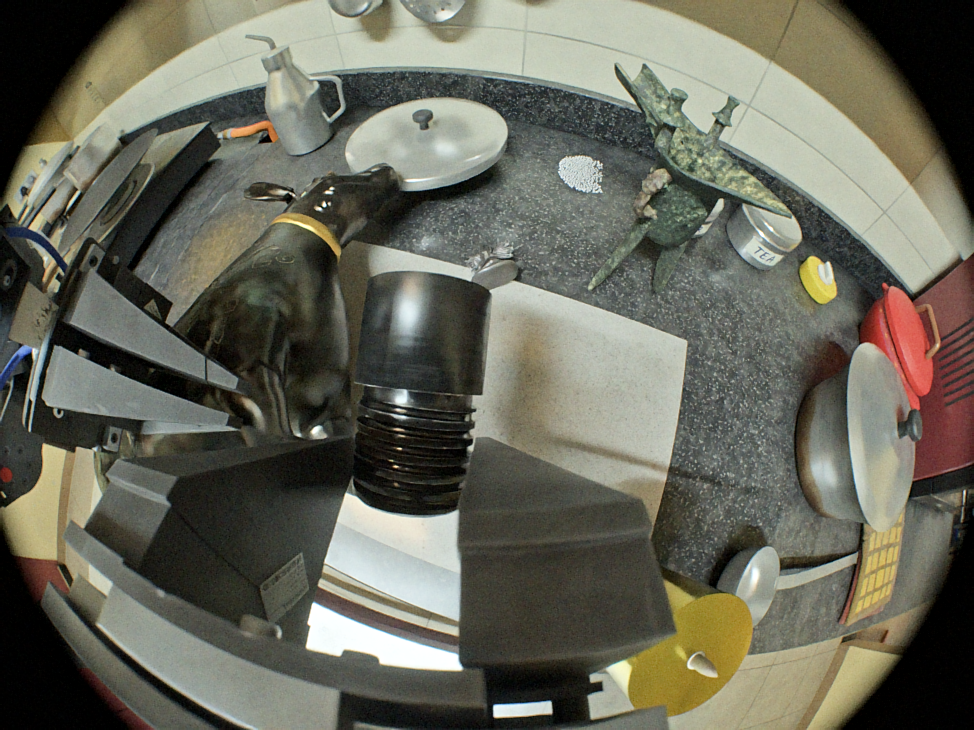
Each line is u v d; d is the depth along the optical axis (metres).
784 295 0.315
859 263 0.309
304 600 0.073
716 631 0.102
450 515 0.240
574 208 0.346
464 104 0.343
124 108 0.406
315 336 0.185
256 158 0.407
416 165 0.297
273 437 0.128
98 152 0.261
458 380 0.113
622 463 0.252
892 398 0.158
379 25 0.305
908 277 0.251
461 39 0.316
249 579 0.053
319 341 0.187
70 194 0.295
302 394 0.184
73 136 0.450
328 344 0.195
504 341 0.288
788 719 0.499
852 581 0.179
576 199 0.352
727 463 0.250
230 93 0.415
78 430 0.077
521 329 0.292
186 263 0.335
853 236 0.283
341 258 0.320
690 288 0.312
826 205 0.294
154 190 0.321
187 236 0.353
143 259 0.347
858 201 0.245
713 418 0.265
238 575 0.051
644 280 0.314
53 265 0.179
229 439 0.159
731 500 0.238
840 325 0.303
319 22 0.295
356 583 0.932
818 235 0.330
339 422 0.217
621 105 0.331
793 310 0.308
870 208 0.236
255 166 0.398
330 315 0.200
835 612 0.172
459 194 0.353
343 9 0.241
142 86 0.349
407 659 0.224
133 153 0.292
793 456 0.248
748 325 0.298
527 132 0.400
